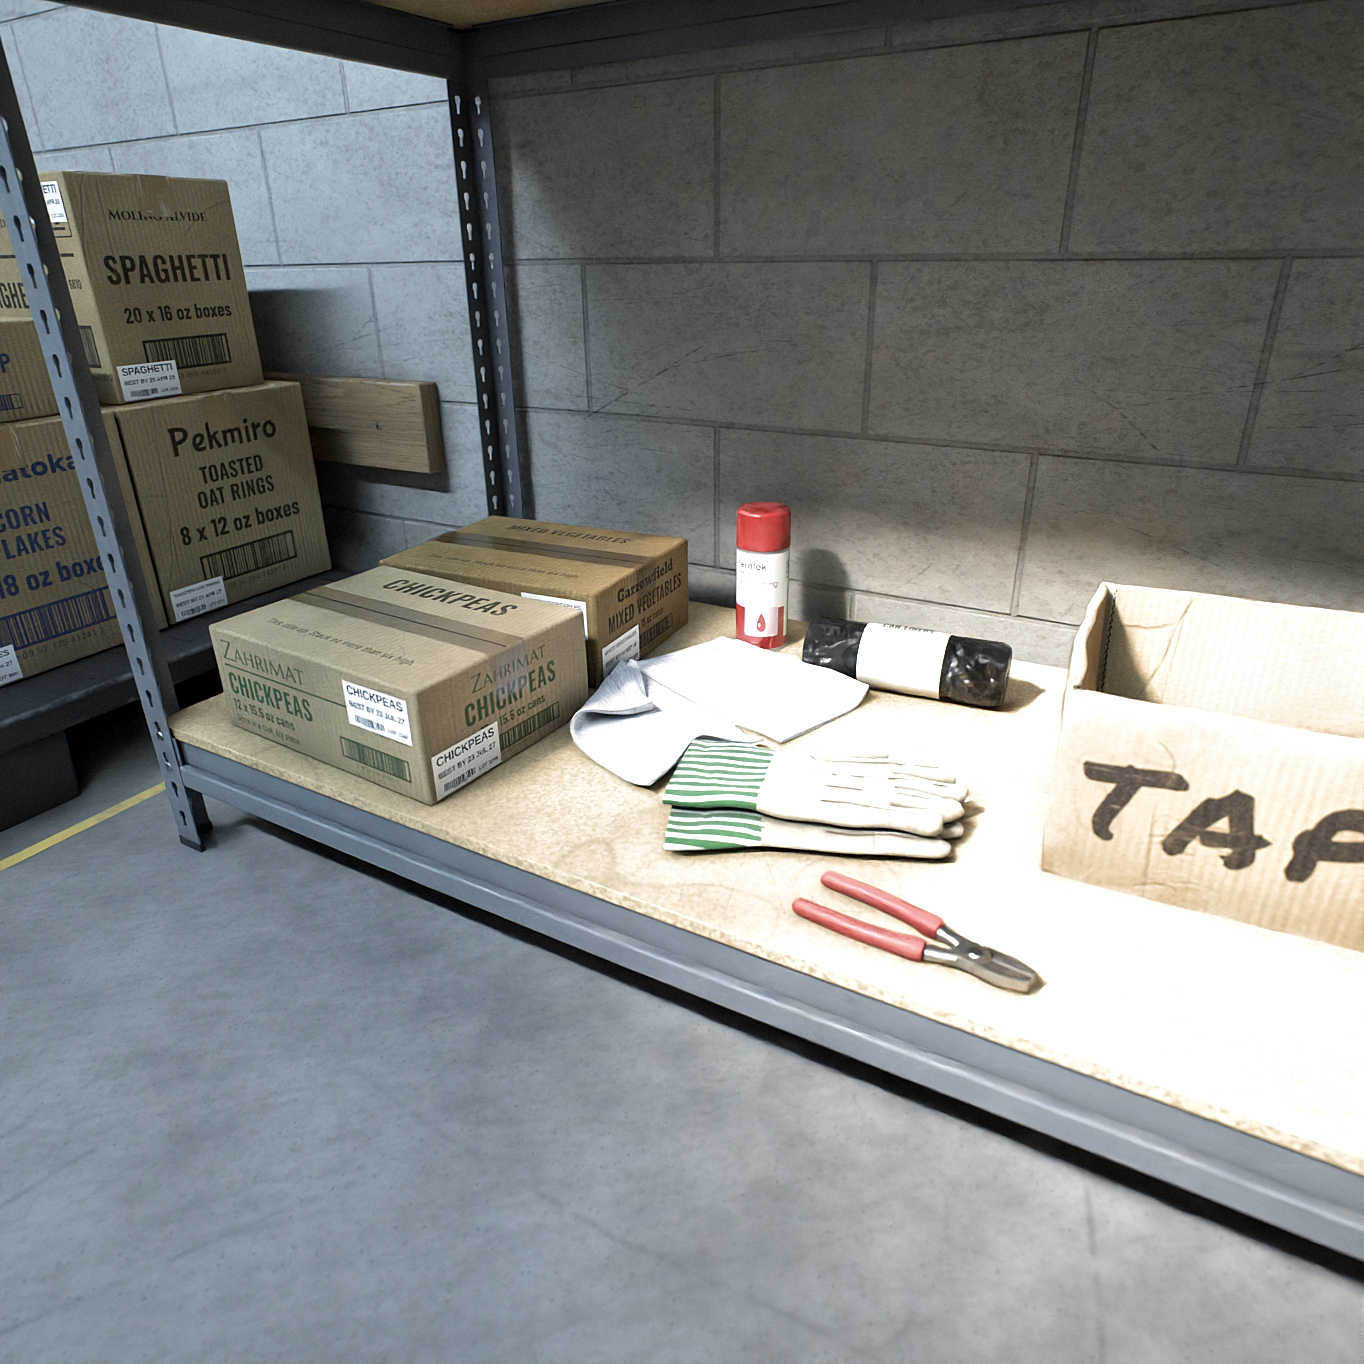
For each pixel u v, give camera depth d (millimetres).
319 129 1397
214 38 1435
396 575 1096
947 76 964
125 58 1546
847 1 958
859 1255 626
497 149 1259
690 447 1280
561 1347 575
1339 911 651
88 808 1158
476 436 1464
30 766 1118
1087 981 636
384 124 1336
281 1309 599
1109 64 893
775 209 1103
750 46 1050
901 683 1024
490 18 1136
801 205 1086
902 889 733
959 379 1070
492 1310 597
